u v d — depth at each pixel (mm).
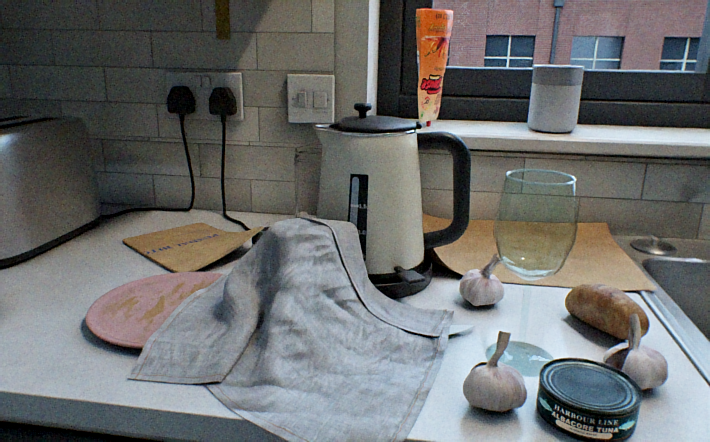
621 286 791
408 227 750
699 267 898
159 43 1050
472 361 605
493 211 1040
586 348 635
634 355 545
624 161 980
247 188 1104
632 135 1004
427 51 996
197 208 1132
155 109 1088
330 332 616
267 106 1052
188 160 1077
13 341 630
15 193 821
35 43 1088
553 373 531
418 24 992
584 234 995
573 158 992
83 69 1088
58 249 906
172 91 1040
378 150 714
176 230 990
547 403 503
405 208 742
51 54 1089
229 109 1033
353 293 660
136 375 567
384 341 622
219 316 666
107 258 872
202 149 1096
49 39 1082
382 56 1157
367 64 1010
